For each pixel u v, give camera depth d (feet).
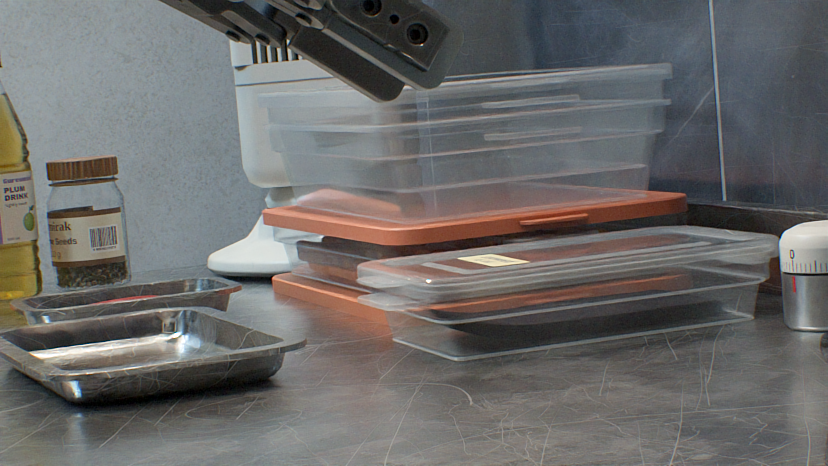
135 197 7.681
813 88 4.340
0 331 4.405
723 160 4.757
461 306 4.489
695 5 4.802
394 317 4.493
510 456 2.951
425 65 1.890
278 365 3.866
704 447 2.896
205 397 3.723
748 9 4.566
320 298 4.992
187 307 4.563
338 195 5.786
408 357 4.007
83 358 4.361
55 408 3.738
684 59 4.886
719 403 3.228
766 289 4.499
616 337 4.039
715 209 4.684
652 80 5.060
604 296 4.343
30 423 3.593
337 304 4.863
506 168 6.030
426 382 3.683
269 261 5.663
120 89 7.636
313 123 5.750
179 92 7.718
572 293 4.583
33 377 4.053
